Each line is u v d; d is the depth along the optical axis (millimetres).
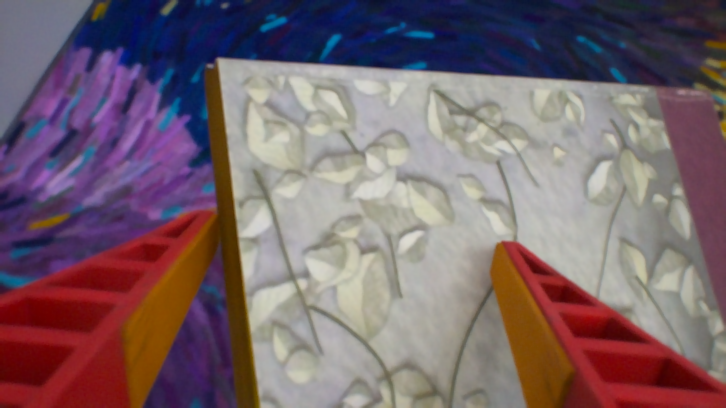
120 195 342
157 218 338
